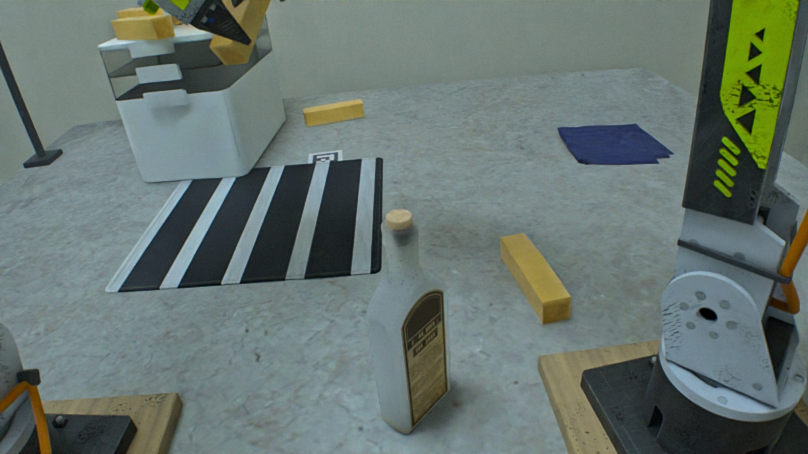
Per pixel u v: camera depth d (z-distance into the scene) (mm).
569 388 420
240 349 513
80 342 536
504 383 453
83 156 1010
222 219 735
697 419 312
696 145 256
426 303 371
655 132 889
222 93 776
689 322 303
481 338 503
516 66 1292
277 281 605
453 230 669
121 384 481
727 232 268
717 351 297
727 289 276
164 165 842
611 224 653
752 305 269
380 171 827
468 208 714
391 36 1229
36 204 839
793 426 349
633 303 526
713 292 283
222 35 468
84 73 1206
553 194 729
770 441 309
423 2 1193
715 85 237
